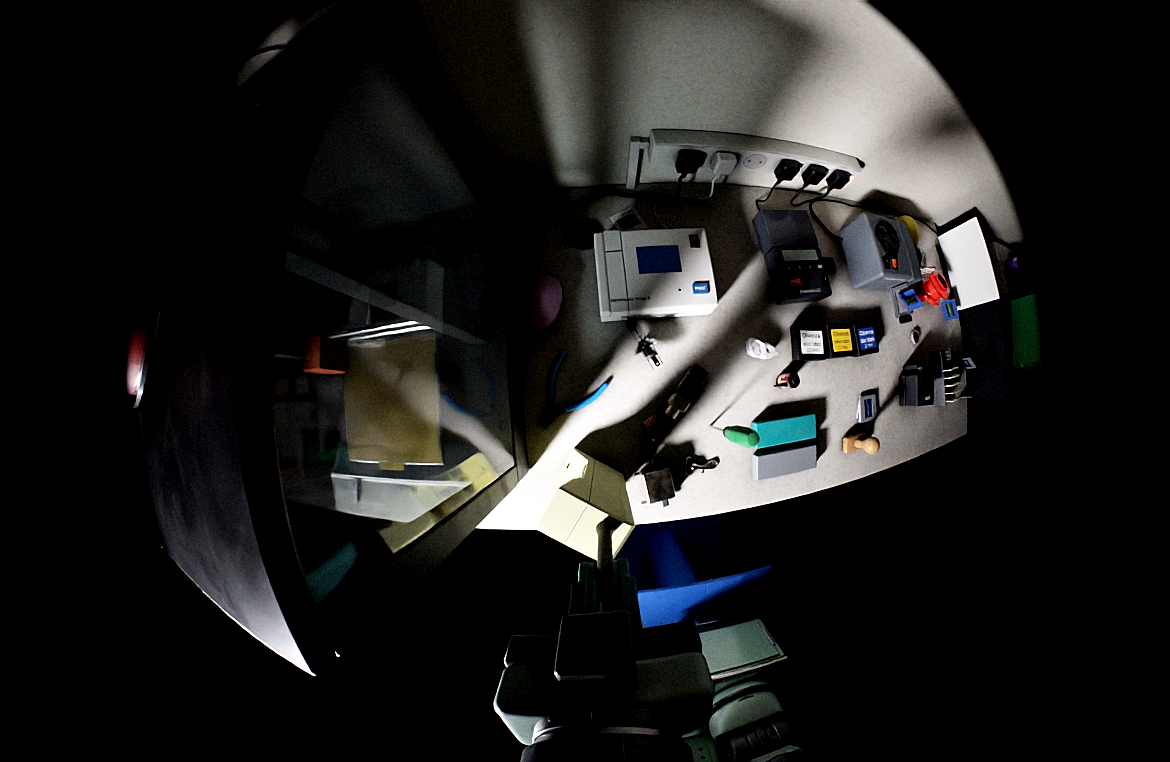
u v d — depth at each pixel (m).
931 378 0.430
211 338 0.078
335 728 0.512
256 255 0.080
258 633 0.066
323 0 0.099
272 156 0.084
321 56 0.092
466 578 1.266
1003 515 0.966
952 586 0.694
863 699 0.640
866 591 1.106
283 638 0.066
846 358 0.504
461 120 0.352
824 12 0.142
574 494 0.302
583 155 0.467
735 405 0.511
